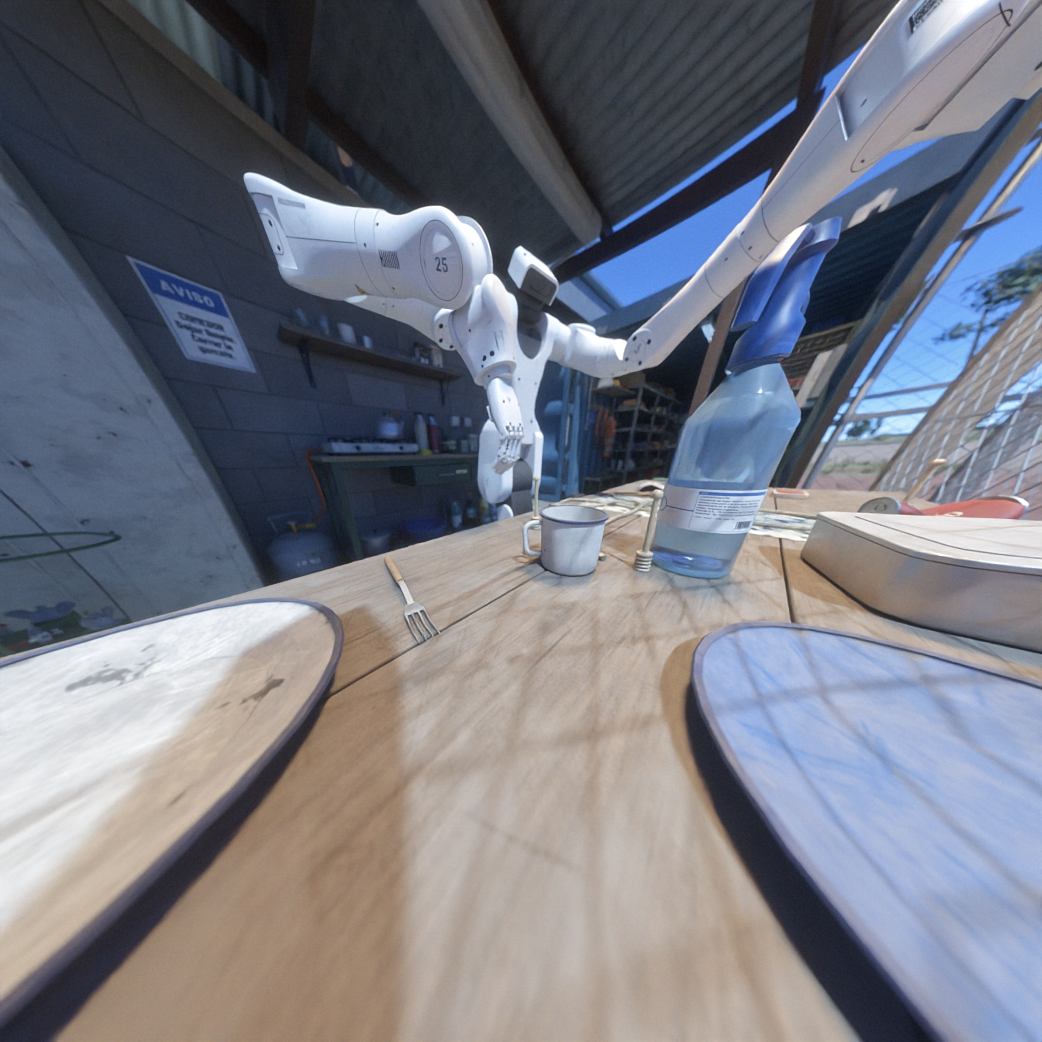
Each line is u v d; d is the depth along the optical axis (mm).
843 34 1156
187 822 103
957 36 343
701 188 1426
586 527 278
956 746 145
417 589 285
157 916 99
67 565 947
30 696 169
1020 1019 85
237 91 1808
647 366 661
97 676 180
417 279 360
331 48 1176
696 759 130
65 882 107
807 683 164
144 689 174
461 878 97
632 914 92
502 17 1052
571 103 1231
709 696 139
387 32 1123
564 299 2805
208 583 1156
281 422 1452
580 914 91
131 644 194
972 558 207
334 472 1263
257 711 152
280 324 1238
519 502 865
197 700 164
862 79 383
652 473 5999
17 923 101
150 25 1097
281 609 221
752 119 1323
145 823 115
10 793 134
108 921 85
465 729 143
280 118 1254
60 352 860
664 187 1540
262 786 124
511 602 259
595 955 86
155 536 1032
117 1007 89
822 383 2256
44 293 837
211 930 95
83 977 93
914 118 381
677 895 96
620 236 1685
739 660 168
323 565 1465
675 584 290
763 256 472
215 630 207
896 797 123
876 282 2852
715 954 88
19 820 125
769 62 1172
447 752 132
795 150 419
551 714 150
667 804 115
